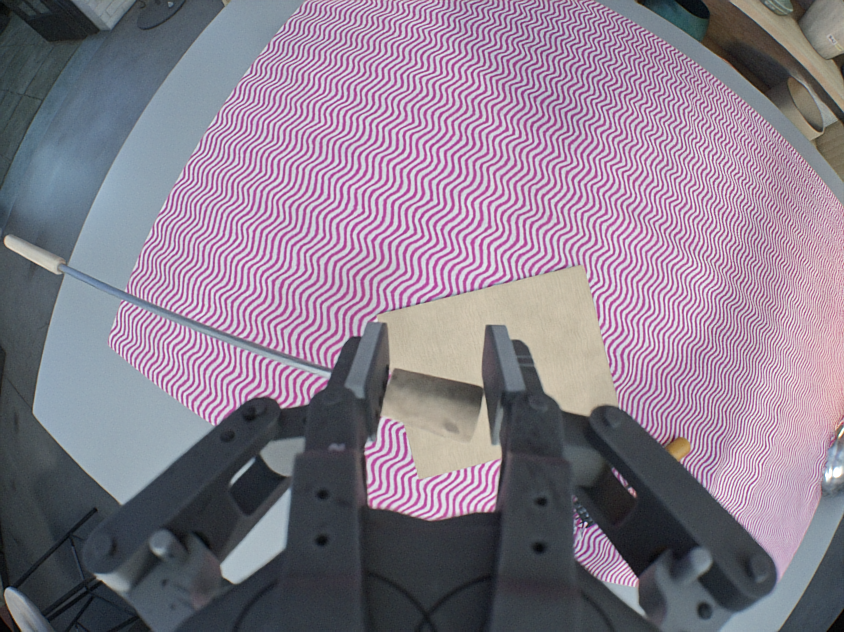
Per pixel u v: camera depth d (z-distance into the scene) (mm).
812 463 418
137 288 435
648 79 472
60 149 1195
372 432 98
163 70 1225
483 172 451
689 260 438
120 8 1217
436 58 467
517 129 458
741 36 635
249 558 406
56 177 1182
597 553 403
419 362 427
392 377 118
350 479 58
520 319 432
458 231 445
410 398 114
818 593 1001
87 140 1197
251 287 436
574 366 428
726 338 437
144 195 447
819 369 434
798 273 449
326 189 448
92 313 432
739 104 476
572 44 474
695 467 421
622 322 437
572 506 51
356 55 466
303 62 465
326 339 432
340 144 453
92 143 1195
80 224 1162
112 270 437
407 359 427
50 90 1232
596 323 433
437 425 113
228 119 456
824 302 445
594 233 447
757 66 686
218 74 465
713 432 424
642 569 56
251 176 449
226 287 436
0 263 1143
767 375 433
